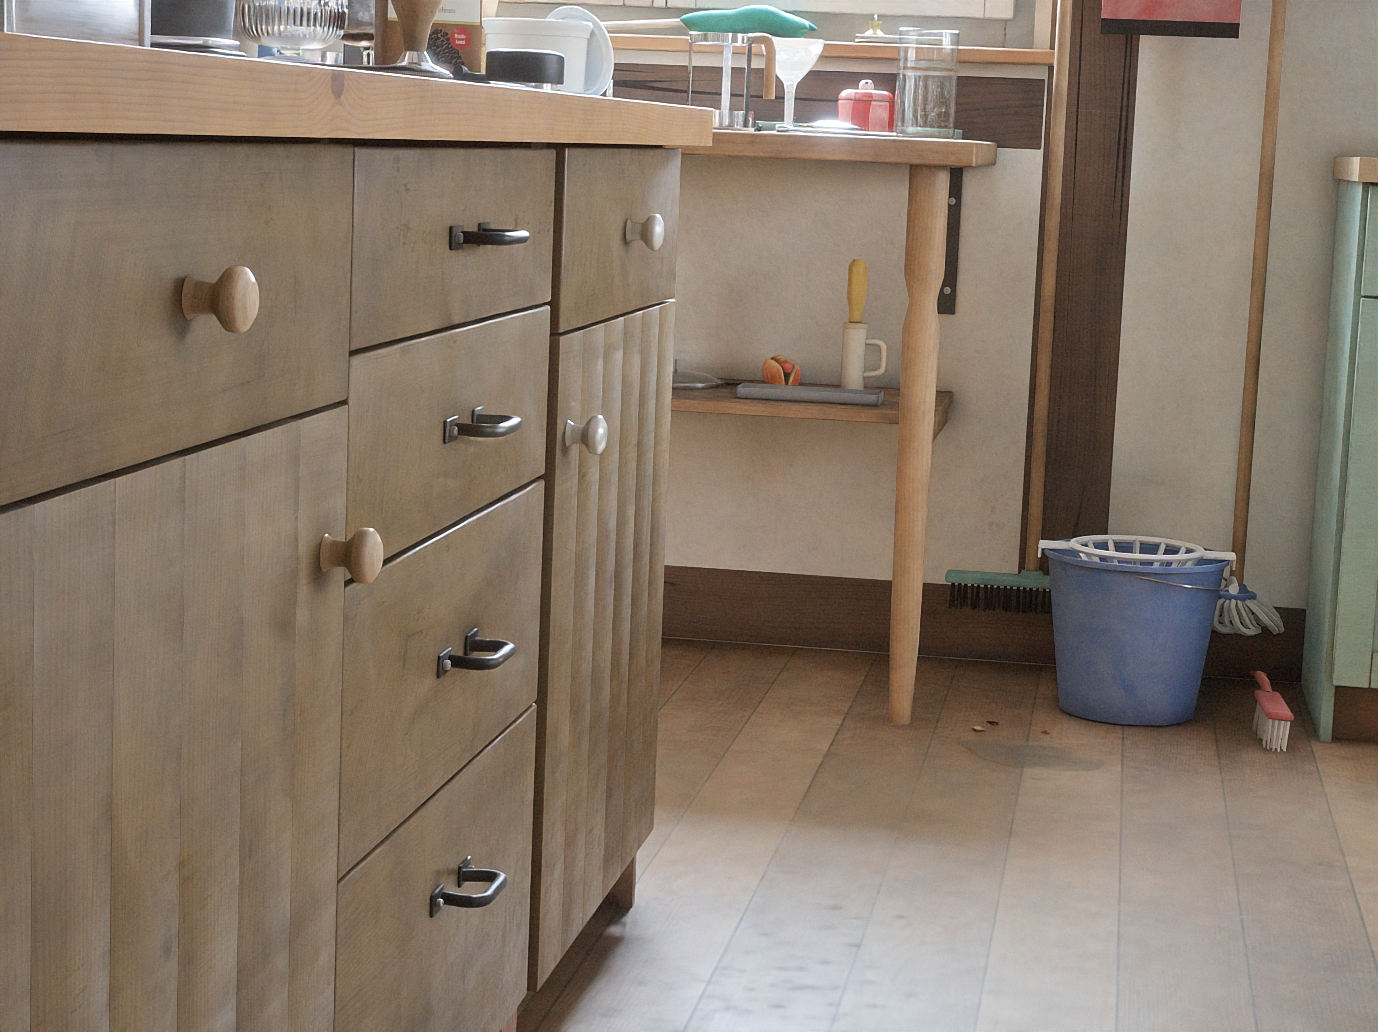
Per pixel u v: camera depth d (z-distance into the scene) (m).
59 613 1.255
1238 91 4.360
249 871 1.564
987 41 4.548
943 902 3.086
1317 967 2.898
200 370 1.426
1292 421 4.415
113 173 1.286
